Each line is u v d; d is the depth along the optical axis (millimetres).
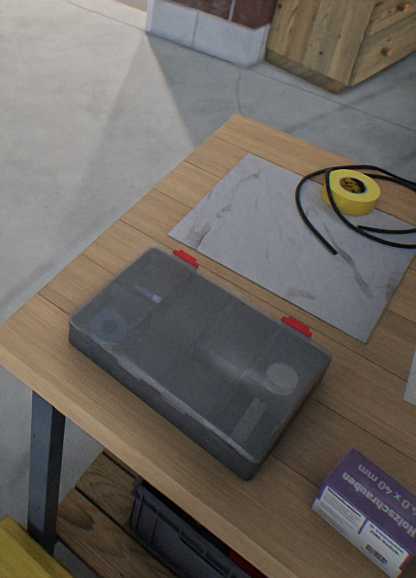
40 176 2457
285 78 3012
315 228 1137
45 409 1022
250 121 1393
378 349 946
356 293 1024
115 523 1336
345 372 916
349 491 729
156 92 2916
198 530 1304
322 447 830
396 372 916
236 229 1135
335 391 892
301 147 1322
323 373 890
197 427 817
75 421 895
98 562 1267
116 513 1338
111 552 1281
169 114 2781
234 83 2977
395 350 944
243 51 3054
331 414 866
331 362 928
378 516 708
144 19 3478
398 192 1215
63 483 1563
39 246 2173
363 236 1122
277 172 1256
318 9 2822
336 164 1280
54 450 1091
